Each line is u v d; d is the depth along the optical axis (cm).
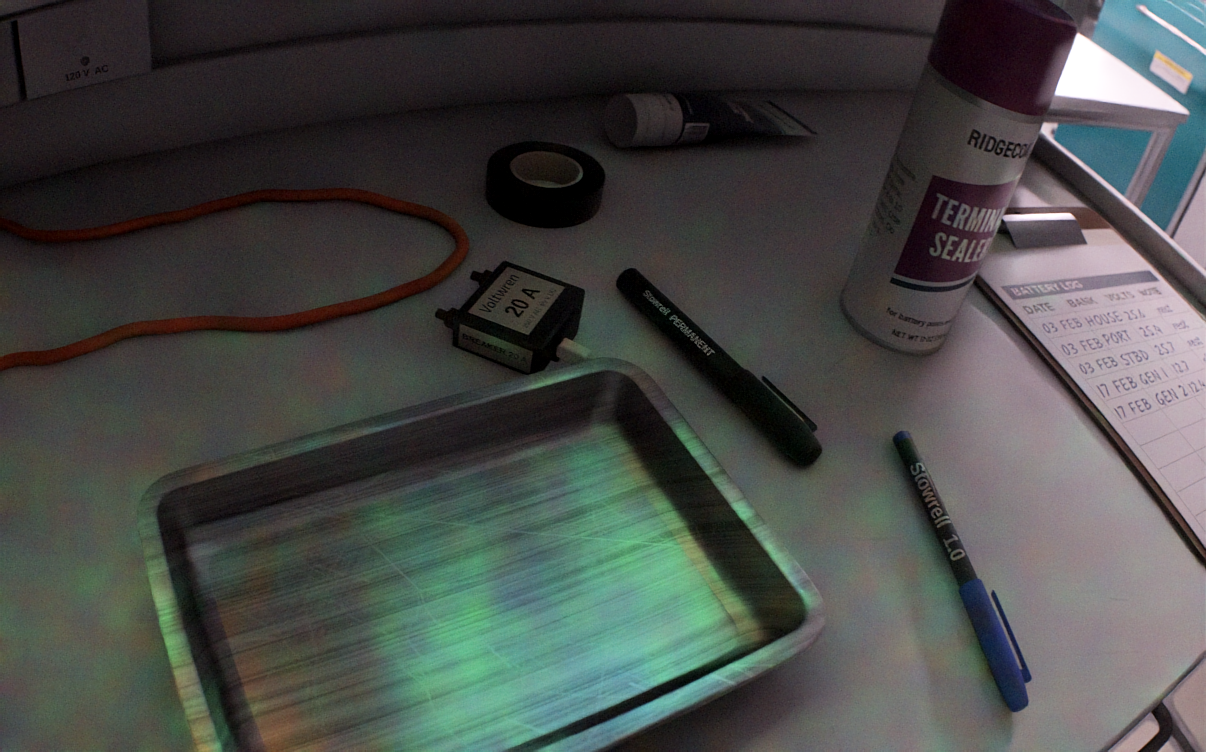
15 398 32.5
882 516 36.1
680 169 55.0
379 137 52.6
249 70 47.9
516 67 56.7
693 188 53.5
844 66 69.1
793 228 52.0
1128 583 35.1
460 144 53.2
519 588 30.5
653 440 34.8
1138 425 43.4
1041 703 29.9
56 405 32.8
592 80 60.1
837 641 31.2
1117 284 55.1
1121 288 54.8
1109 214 64.3
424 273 43.2
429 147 52.5
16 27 37.2
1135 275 56.9
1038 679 30.7
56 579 26.9
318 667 26.7
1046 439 41.6
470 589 30.1
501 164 48.4
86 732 23.0
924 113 37.4
